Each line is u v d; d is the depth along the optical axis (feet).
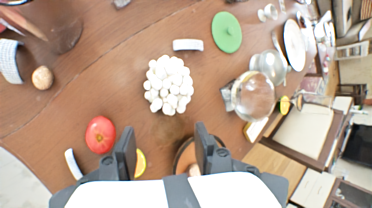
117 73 1.059
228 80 1.458
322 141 1.907
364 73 8.934
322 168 1.635
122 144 0.357
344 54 8.715
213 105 1.408
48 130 0.847
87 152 0.997
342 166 6.937
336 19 5.116
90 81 0.981
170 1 1.172
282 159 6.199
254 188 0.210
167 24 1.180
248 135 1.543
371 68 8.590
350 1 7.026
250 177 0.236
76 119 0.952
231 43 1.415
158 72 0.940
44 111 0.827
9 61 0.661
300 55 1.995
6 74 0.671
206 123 1.391
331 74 9.346
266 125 1.746
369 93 9.221
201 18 1.298
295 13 1.996
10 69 0.670
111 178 0.264
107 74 1.030
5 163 1.082
